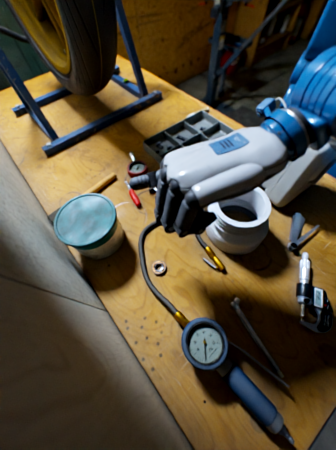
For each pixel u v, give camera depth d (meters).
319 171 0.393
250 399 0.299
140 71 0.693
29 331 0.150
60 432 0.114
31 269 0.225
